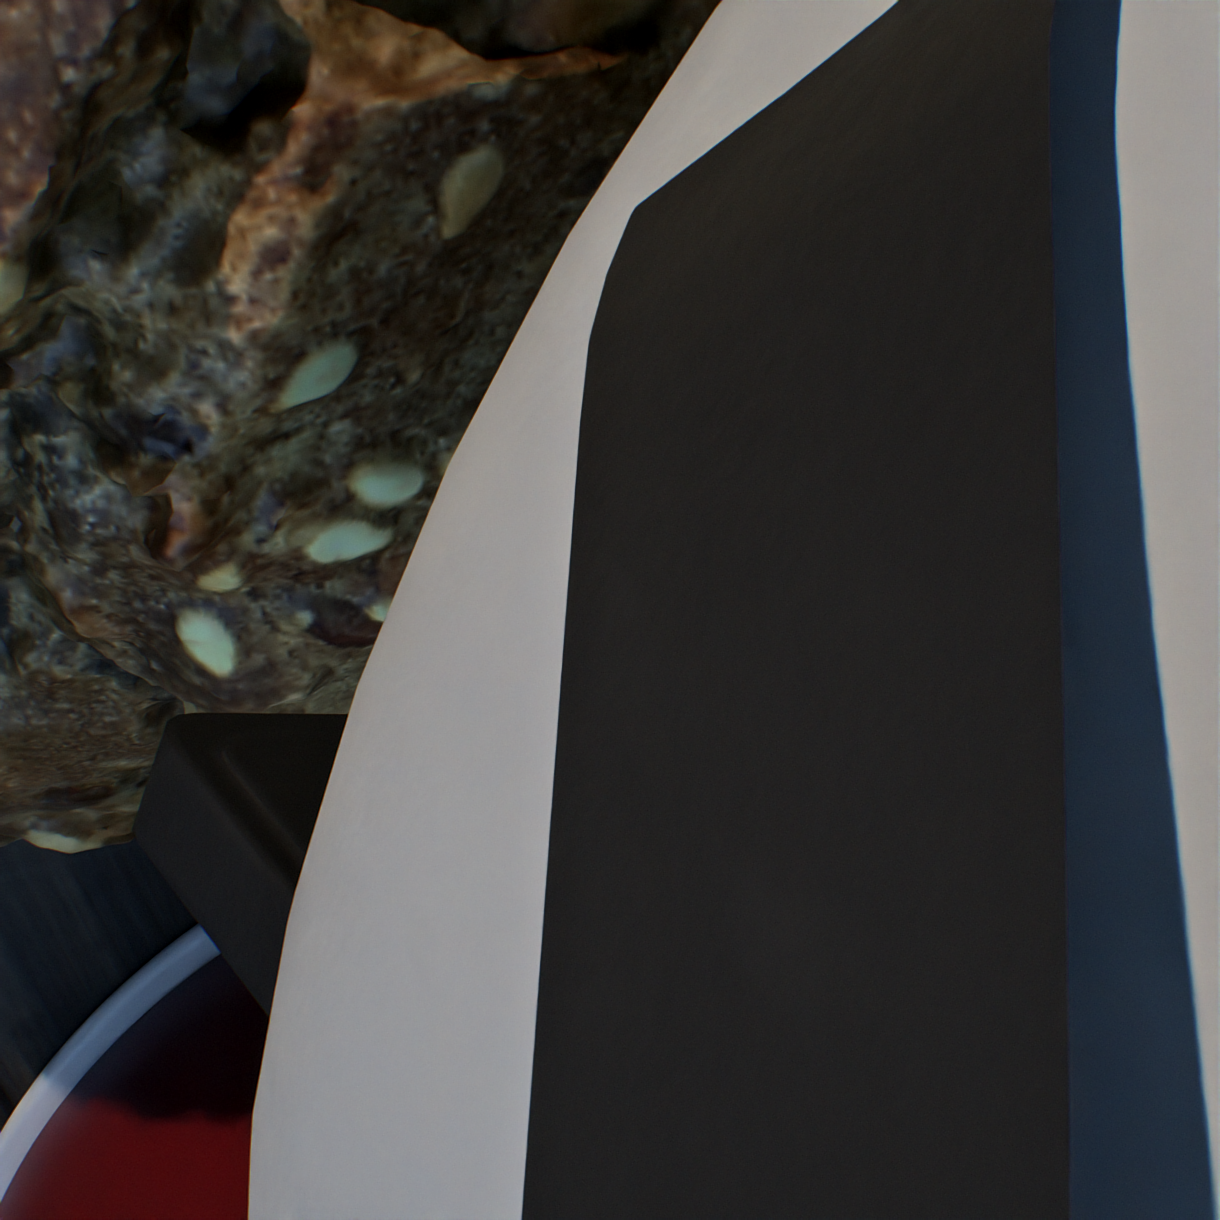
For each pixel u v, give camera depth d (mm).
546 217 104
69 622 116
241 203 98
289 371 102
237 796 86
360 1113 53
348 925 54
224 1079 153
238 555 108
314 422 106
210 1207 144
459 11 98
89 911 166
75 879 165
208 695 116
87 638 117
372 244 100
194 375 102
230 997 160
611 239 51
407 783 52
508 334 108
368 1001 53
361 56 97
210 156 98
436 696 52
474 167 100
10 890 165
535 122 100
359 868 54
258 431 104
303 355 102
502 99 99
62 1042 172
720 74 50
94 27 92
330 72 97
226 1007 160
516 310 107
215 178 98
